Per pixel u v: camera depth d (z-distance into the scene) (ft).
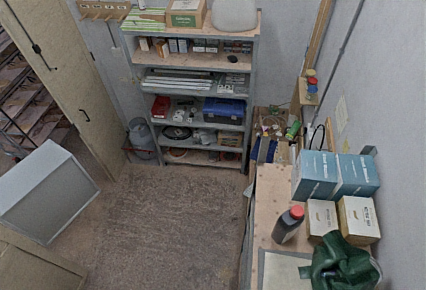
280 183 3.975
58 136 10.883
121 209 9.761
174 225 9.346
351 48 4.895
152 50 7.141
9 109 8.767
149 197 10.014
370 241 3.202
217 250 8.797
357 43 4.639
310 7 6.306
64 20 6.688
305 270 3.233
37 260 6.239
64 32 6.727
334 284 2.959
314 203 3.555
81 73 7.567
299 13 6.451
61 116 10.533
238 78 7.533
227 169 10.632
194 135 9.594
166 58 6.910
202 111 8.205
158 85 7.477
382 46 3.744
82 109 7.762
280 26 6.773
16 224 7.683
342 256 3.062
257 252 3.402
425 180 2.623
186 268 8.496
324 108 6.230
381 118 3.577
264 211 3.725
